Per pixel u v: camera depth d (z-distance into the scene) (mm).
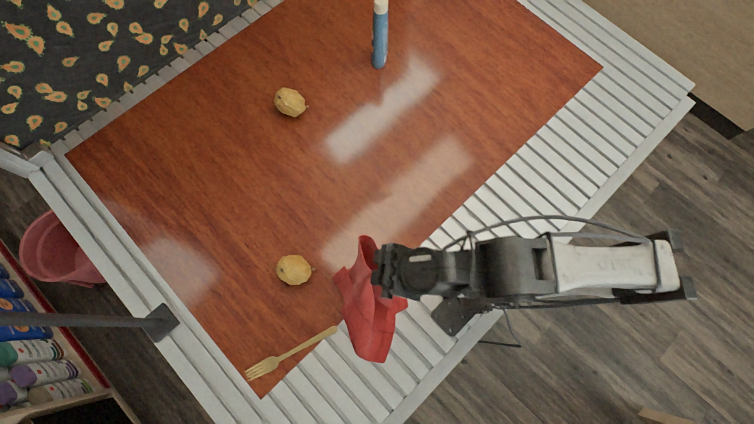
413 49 1018
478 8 1061
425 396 780
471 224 883
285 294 830
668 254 486
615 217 1813
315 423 760
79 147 921
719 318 1687
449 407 1566
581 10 1066
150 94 966
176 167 910
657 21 1786
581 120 974
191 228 868
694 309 1696
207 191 894
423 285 439
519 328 1660
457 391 1584
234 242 860
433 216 886
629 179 1870
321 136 940
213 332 805
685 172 1886
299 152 927
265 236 866
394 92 979
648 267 475
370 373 788
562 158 948
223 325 809
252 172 910
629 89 995
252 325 810
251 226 872
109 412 1370
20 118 829
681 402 1587
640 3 1785
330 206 889
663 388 1601
